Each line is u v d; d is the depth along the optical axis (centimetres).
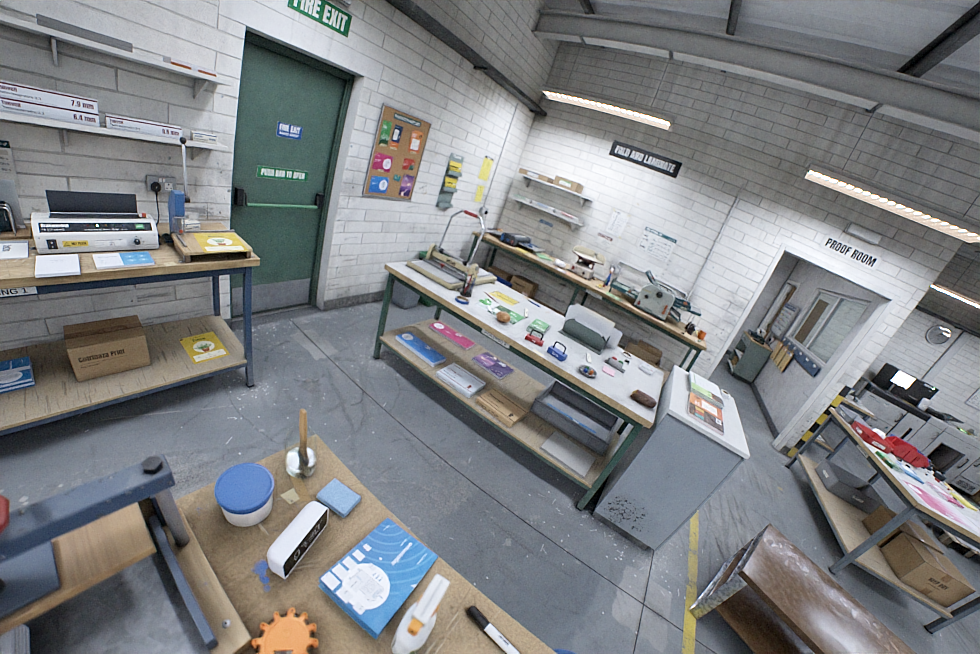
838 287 385.6
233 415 168.6
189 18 126.6
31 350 123.3
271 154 209.8
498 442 229.5
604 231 413.0
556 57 389.0
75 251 104.6
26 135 101.1
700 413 157.2
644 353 383.1
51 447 110.5
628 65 347.4
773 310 616.1
